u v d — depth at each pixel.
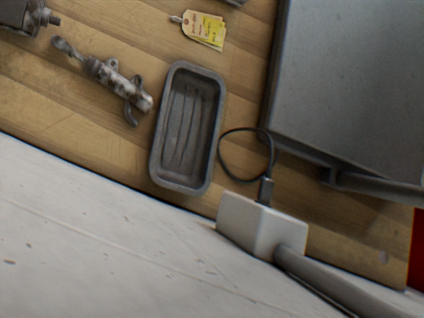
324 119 0.524
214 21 0.598
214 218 0.539
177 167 0.548
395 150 0.521
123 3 0.599
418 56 0.556
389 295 0.451
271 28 0.607
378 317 0.228
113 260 0.186
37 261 0.146
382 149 0.520
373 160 0.516
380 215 0.553
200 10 0.605
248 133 0.569
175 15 0.601
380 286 0.513
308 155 0.528
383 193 0.436
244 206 0.401
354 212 0.552
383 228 0.549
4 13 0.526
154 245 0.253
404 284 0.532
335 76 0.539
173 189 0.521
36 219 0.202
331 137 0.519
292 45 0.545
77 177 0.433
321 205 0.551
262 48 0.599
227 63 0.590
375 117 0.530
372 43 0.555
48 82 0.566
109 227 0.254
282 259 0.341
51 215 0.224
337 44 0.550
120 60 0.580
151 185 0.544
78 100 0.563
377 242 0.544
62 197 0.289
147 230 0.295
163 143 0.554
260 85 0.586
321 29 0.554
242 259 0.325
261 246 0.357
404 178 0.513
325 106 0.528
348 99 0.533
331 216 0.548
